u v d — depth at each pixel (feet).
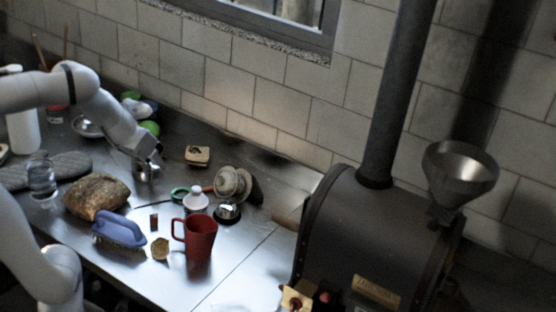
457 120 4.466
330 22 4.918
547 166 4.221
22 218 3.330
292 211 5.340
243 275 4.545
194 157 5.702
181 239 4.699
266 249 4.842
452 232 3.651
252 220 5.157
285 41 5.247
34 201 5.041
